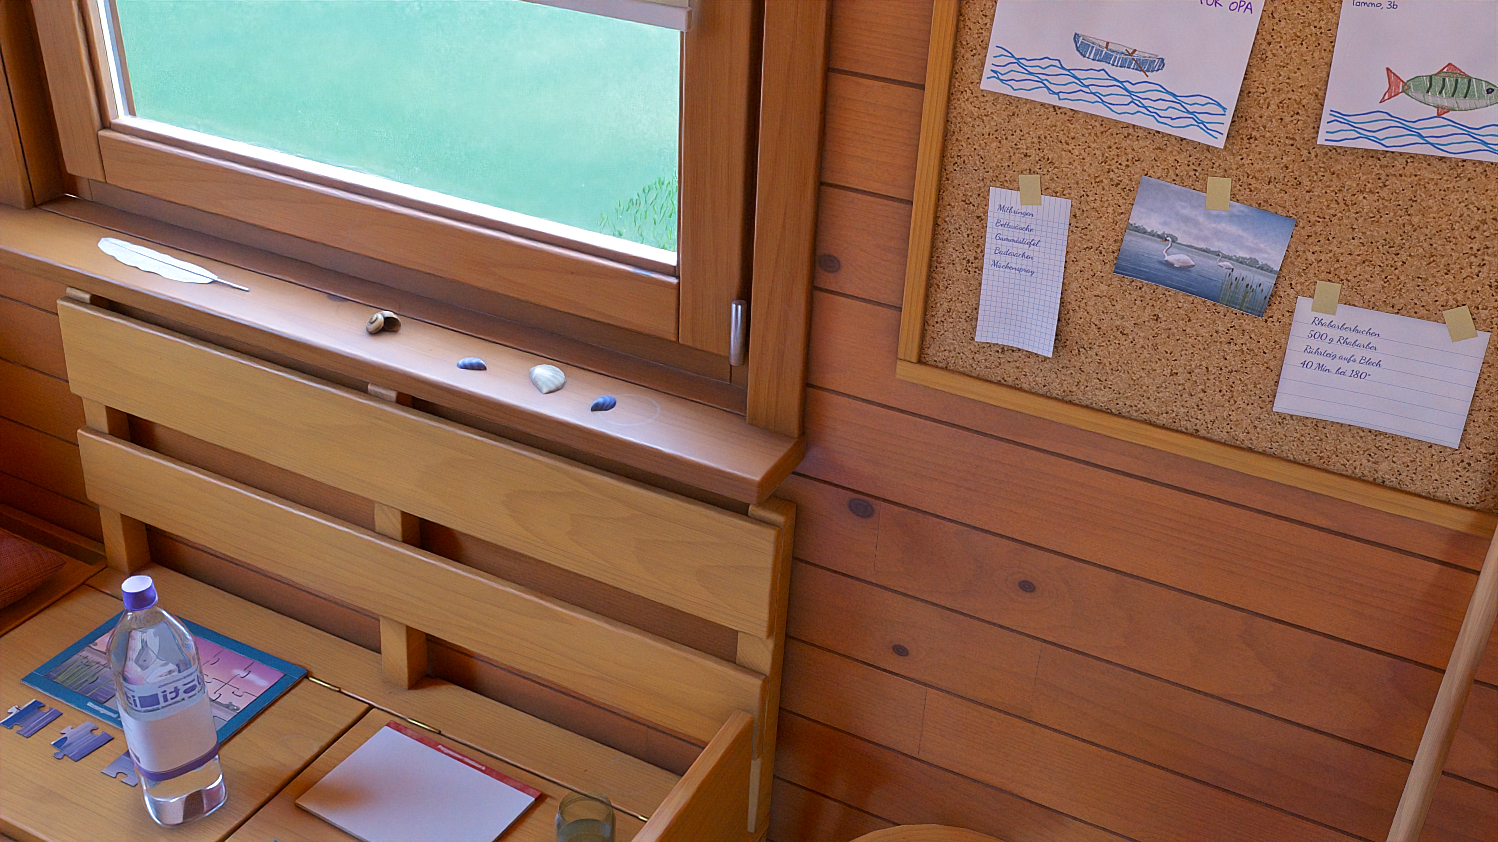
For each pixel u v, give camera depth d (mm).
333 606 2051
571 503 1662
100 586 2112
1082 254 1293
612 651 1723
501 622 1790
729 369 1608
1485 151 1104
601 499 1639
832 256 1426
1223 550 1373
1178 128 1199
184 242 1880
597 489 1636
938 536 1517
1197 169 1214
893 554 1555
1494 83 1084
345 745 1856
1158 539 1400
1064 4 1203
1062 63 1224
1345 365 1228
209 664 1969
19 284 2054
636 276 1584
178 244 1874
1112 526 1417
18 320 2093
